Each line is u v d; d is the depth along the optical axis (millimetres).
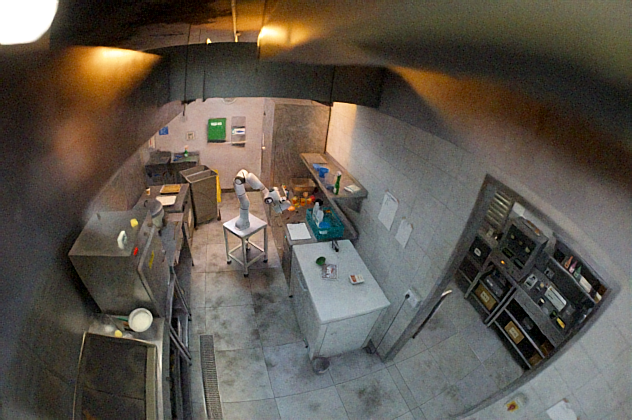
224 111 4040
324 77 1828
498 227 2911
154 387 903
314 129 3243
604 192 430
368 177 2402
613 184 379
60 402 351
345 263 2271
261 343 2221
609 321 309
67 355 654
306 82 1810
